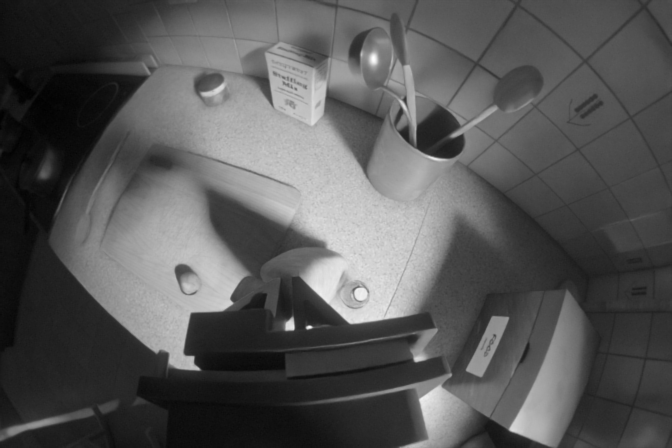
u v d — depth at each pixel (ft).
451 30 0.619
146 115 1.365
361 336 0.245
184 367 1.171
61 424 3.275
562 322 0.682
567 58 0.393
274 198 1.245
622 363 0.775
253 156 1.348
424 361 0.222
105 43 1.131
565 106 0.578
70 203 1.240
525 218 1.415
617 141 0.475
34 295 3.719
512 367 0.809
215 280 1.176
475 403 0.889
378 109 1.362
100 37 1.034
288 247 1.290
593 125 0.530
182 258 1.179
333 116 1.414
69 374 3.575
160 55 1.327
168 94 1.398
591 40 0.254
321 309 0.368
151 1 0.732
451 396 1.227
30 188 1.019
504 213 1.403
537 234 1.408
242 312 0.265
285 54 0.916
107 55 1.324
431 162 0.889
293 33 0.963
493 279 1.334
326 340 0.242
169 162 1.208
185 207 1.215
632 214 0.649
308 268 0.572
